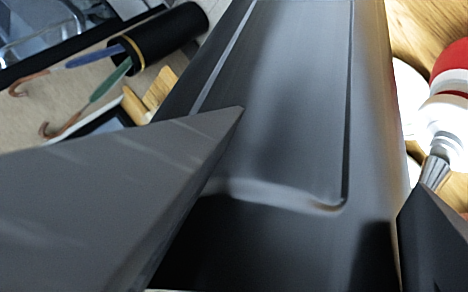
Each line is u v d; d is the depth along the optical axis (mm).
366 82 121
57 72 1959
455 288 66
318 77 113
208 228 70
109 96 2031
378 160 99
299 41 125
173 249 67
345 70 121
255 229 71
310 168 87
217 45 128
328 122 100
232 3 165
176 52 2339
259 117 96
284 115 97
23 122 1790
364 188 88
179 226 65
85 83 2002
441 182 241
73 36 2217
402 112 418
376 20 164
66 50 2028
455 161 257
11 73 1979
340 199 84
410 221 84
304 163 87
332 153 93
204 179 69
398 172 105
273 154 87
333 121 101
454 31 357
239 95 103
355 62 125
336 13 146
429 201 81
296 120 97
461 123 262
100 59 2095
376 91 122
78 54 2050
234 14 147
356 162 93
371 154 99
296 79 109
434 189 237
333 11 146
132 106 2094
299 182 83
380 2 187
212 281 63
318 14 141
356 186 87
